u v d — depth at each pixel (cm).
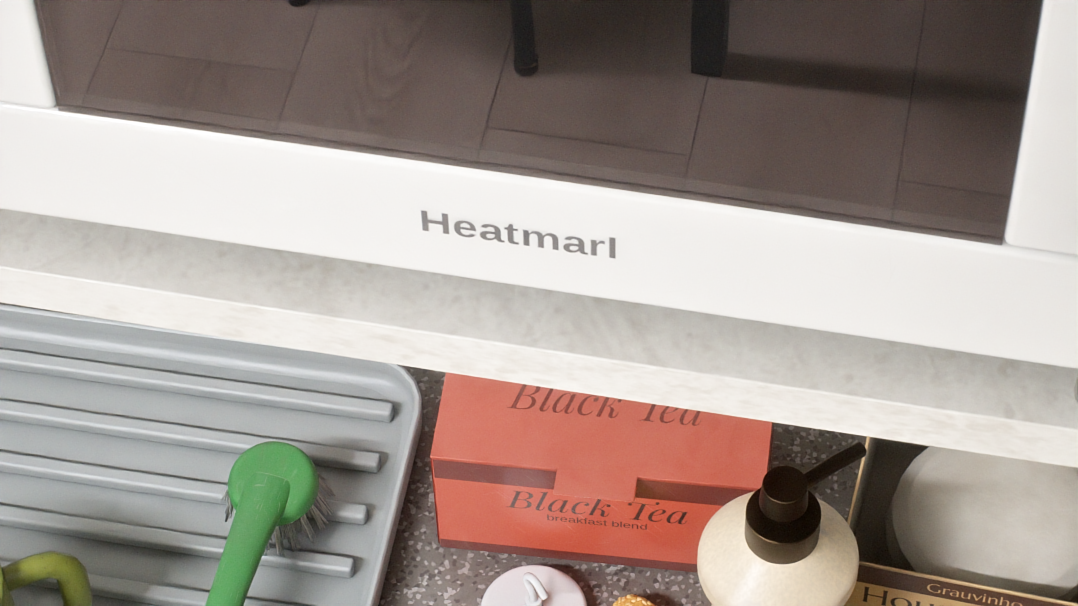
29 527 132.5
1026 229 71.3
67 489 134.2
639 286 76.5
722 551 116.5
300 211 76.9
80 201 78.6
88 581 123.5
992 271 72.9
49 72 74.6
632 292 76.7
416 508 133.6
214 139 75.2
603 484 125.0
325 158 74.8
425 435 136.2
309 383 137.7
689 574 131.1
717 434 126.5
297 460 129.6
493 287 79.5
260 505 127.9
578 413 127.4
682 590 130.5
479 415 127.4
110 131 75.8
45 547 132.2
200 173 76.5
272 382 137.8
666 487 125.7
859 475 125.8
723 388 77.8
